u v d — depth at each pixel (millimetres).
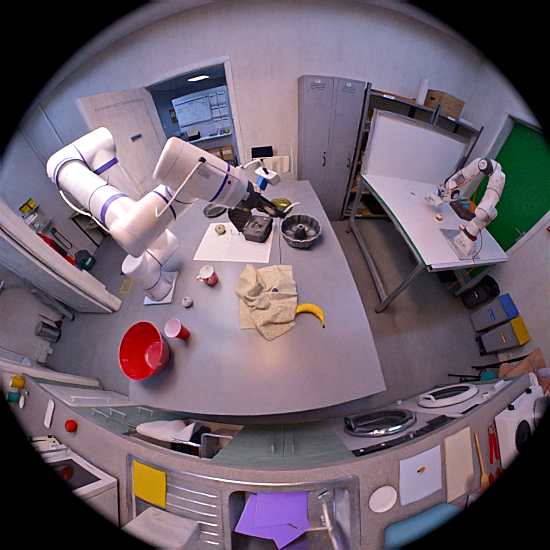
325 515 323
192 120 2684
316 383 648
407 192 1381
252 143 1832
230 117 2784
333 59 976
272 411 589
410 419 589
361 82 923
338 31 719
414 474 286
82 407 508
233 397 624
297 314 837
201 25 623
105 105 671
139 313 1695
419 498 220
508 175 887
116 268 2140
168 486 303
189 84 4056
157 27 522
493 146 886
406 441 431
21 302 965
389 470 322
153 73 904
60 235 1661
